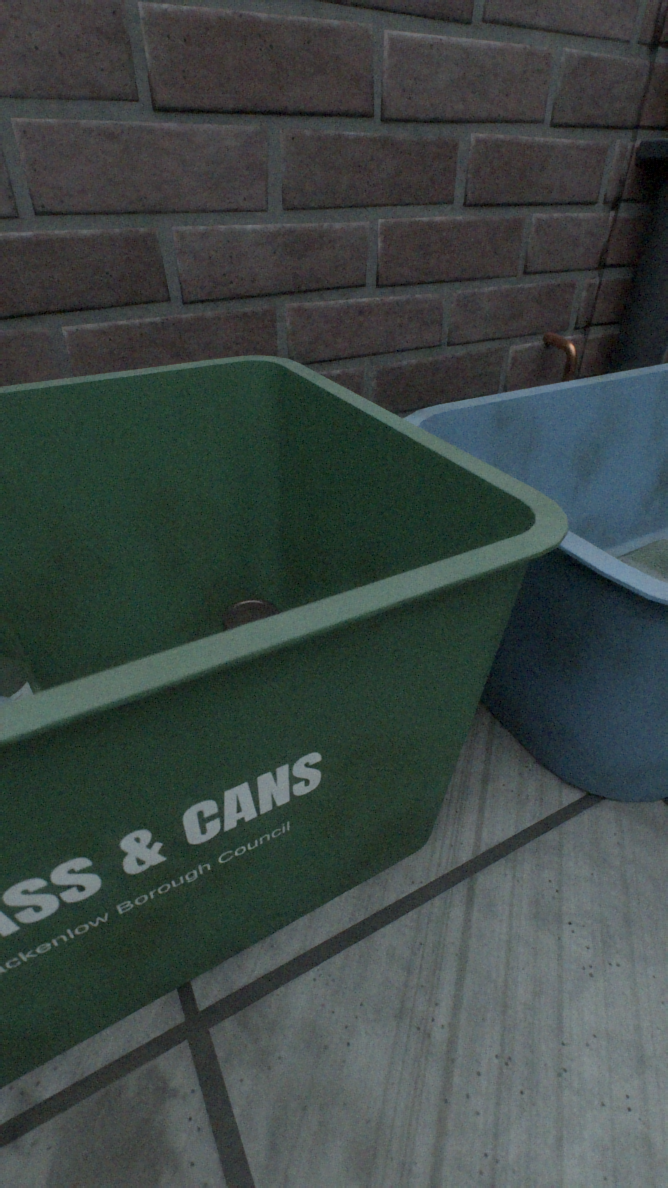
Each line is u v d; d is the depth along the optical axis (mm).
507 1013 420
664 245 750
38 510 567
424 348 741
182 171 524
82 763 246
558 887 494
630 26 647
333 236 613
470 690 385
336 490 549
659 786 533
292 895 433
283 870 401
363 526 521
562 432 761
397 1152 361
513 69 611
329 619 255
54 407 533
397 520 471
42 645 633
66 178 488
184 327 592
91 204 505
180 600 693
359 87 553
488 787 573
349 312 666
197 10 472
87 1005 372
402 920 472
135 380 556
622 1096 383
